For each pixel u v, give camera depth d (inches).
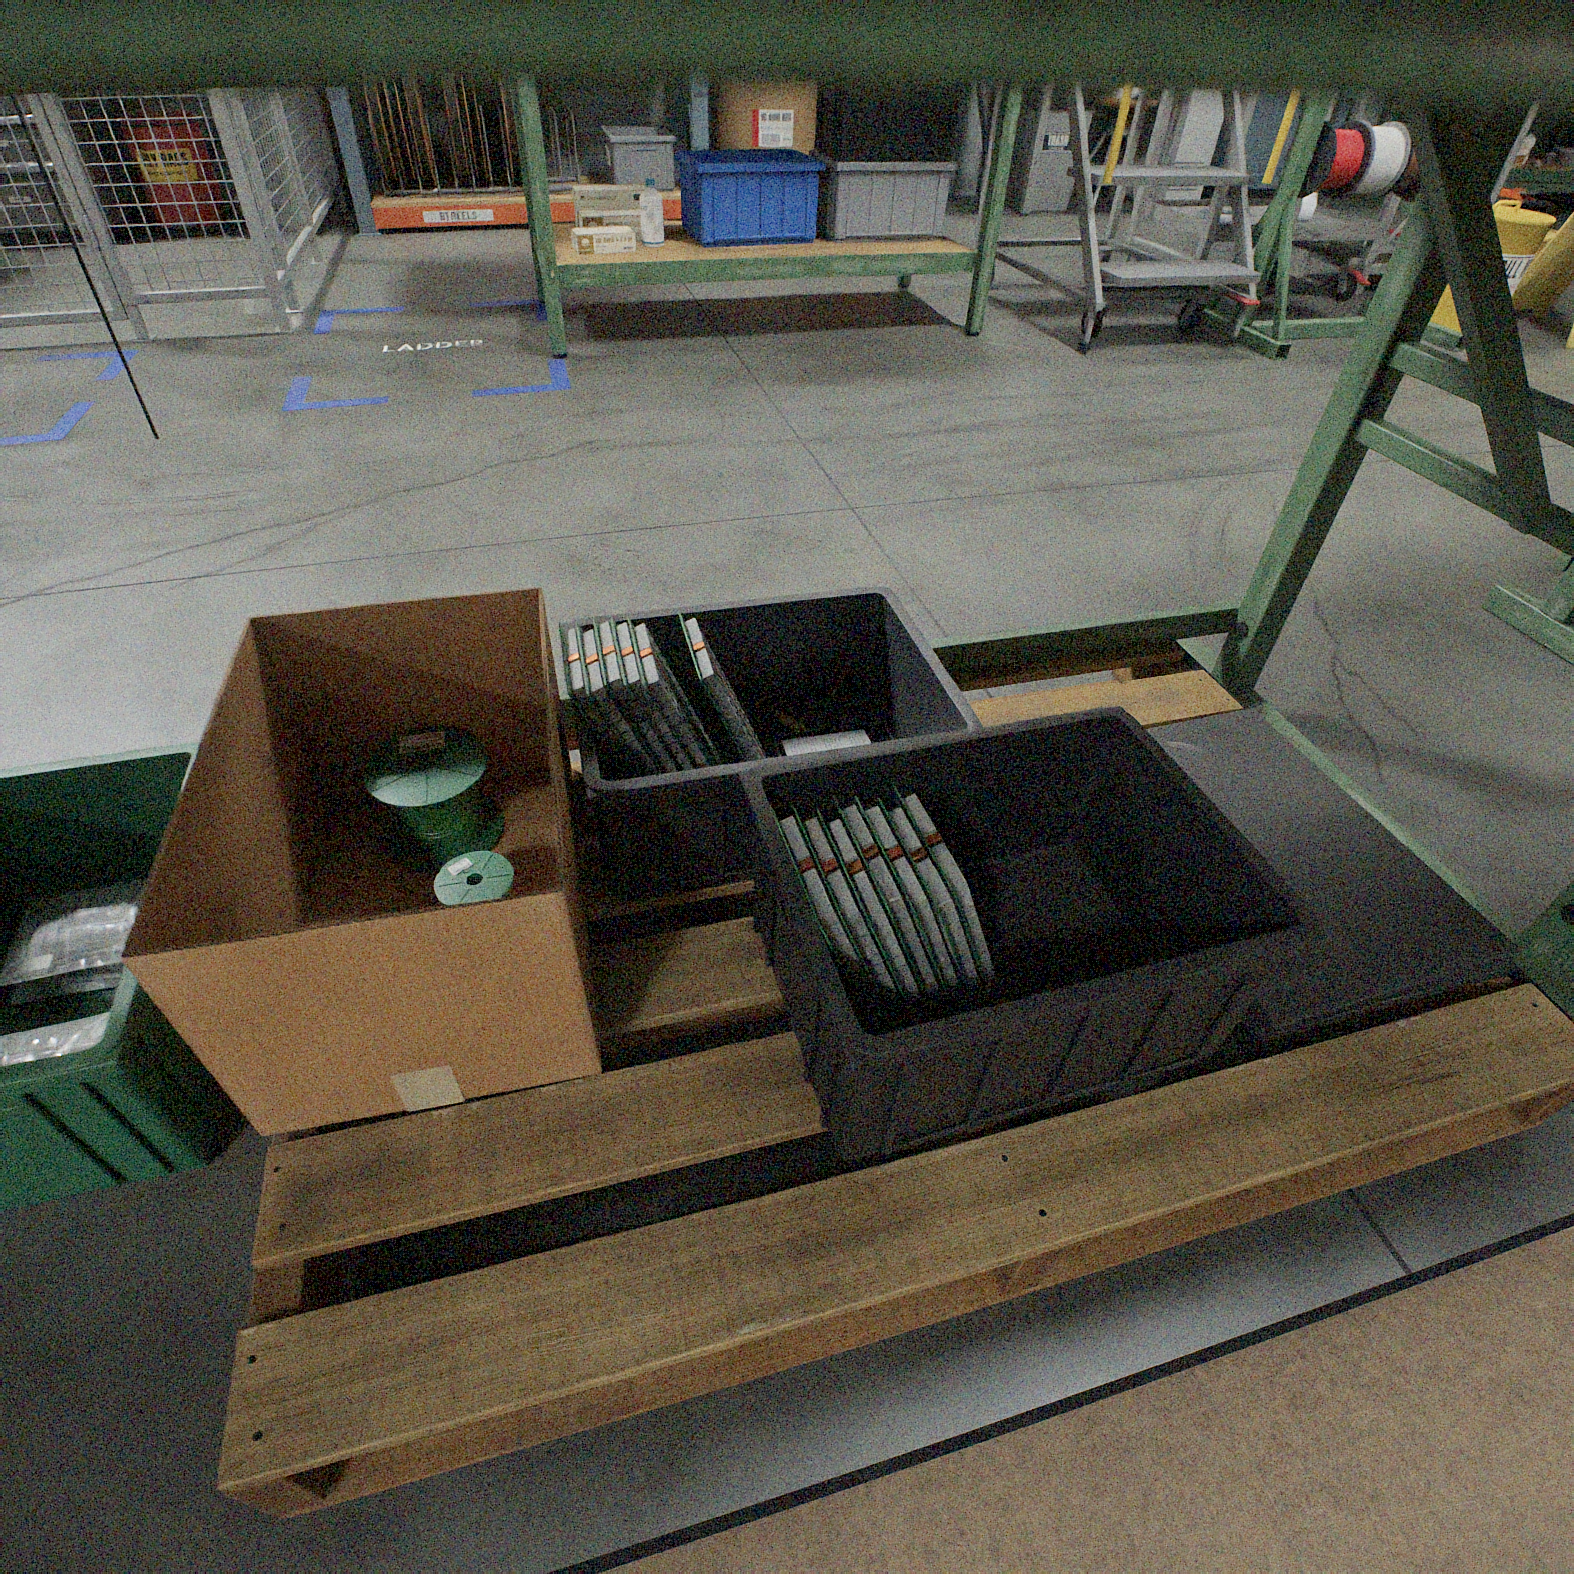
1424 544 73.56
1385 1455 26.77
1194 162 187.33
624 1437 26.79
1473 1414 27.61
